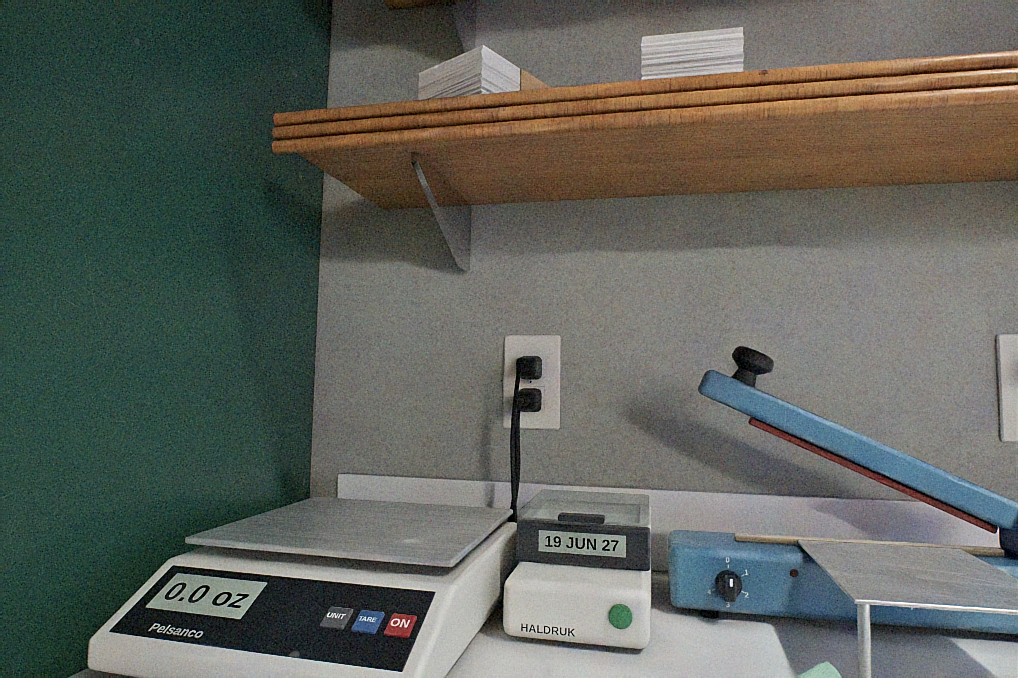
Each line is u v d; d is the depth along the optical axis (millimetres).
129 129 529
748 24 746
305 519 575
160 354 563
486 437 772
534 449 758
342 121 574
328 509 623
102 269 503
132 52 531
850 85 478
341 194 846
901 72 473
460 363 788
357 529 540
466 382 784
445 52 831
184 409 592
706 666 457
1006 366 650
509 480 761
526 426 758
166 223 571
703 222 738
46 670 452
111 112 511
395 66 845
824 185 697
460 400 784
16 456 432
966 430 658
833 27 724
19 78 434
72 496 475
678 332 733
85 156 487
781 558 542
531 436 760
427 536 519
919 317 678
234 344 665
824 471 685
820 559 503
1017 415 644
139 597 451
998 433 651
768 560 544
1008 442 648
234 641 405
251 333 693
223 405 647
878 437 676
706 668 453
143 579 542
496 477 765
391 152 622
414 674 372
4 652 421
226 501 651
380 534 523
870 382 683
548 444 755
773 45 738
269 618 422
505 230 791
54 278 461
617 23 782
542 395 756
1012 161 611
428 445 788
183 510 590
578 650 483
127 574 525
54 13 459
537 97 534
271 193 730
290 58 768
